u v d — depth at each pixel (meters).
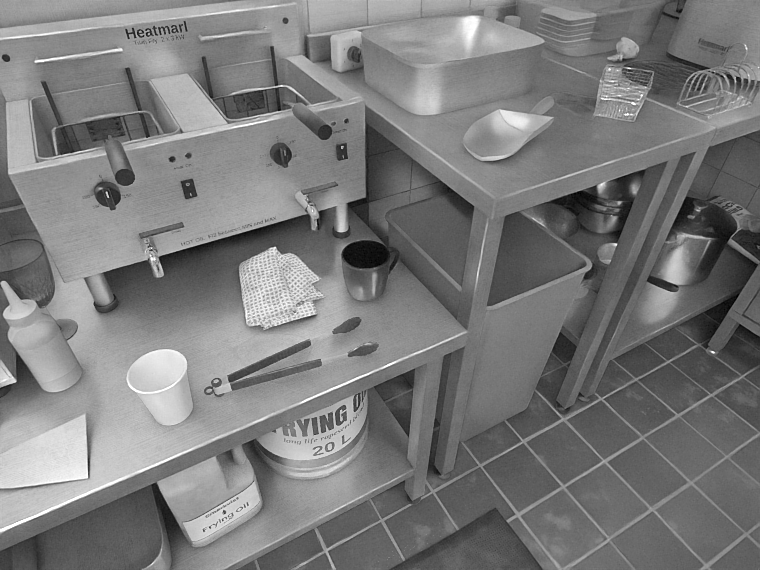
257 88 1.065
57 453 0.709
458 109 1.007
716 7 1.102
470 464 1.420
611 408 1.564
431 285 1.246
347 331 0.897
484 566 1.215
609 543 1.263
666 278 1.686
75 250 0.818
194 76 1.018
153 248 0.826
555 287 1.164
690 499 1.349
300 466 1.154
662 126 0.954
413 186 1.631
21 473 0.689
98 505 0.698
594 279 1.708
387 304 0.953
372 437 1.277
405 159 1.551
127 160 0.678
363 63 1.184
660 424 1.520
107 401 0.787
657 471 1.407
